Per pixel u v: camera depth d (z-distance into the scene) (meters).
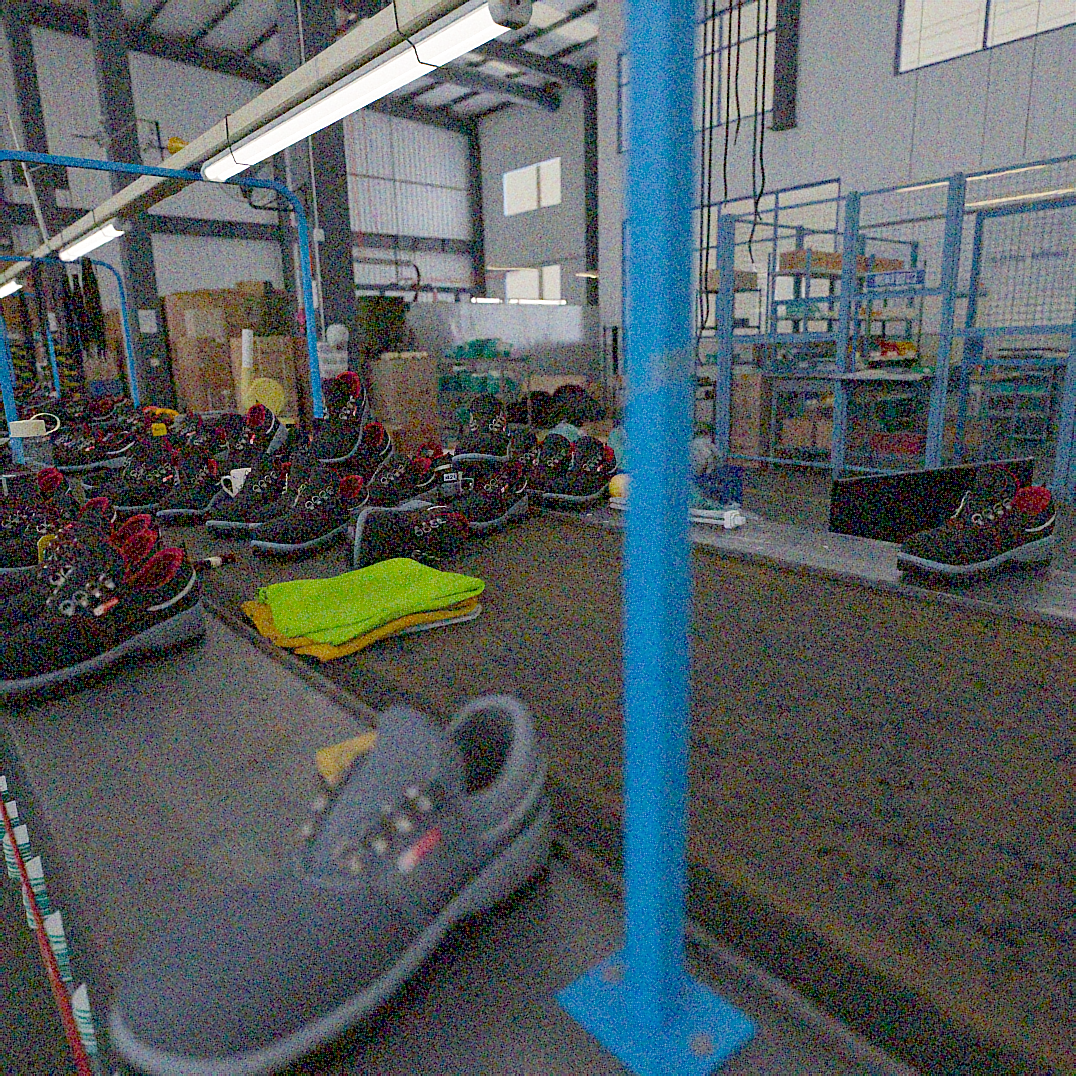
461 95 25.546
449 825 0.485
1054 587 1.216
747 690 0.880
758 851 0.599
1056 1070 0.414
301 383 12.014
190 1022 0.385
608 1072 0.419
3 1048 1.337
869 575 1.304
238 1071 0.388
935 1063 0.419
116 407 5.106
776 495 6.096
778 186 10.802
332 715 0.845
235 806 0.678
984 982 0.471
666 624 0.385
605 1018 0.447
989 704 0.831
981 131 8.818
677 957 0.437
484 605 1.200
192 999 0.390
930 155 9.262
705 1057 0.420
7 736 0.891
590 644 1.030
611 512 1.863
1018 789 0.673
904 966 0.485
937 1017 0.448
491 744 0.603
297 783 0.712
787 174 10.673
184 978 0.398
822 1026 0.433
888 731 0.779
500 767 0.609
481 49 20.740
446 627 1.108
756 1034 0.440
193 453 1.923
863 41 9.632
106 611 0.951
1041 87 8.324
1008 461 2.965
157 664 1.000
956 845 0.600
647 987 0.434
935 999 0.460
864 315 8.285
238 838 0.632
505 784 0.526
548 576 1.346
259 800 0.686
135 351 11.322
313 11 6.246
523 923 0.530
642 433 0.370
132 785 0.716
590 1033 0.443
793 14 10.084
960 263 9.187
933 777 0.695
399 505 1.508
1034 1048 0.427
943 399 6.006
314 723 0.828
